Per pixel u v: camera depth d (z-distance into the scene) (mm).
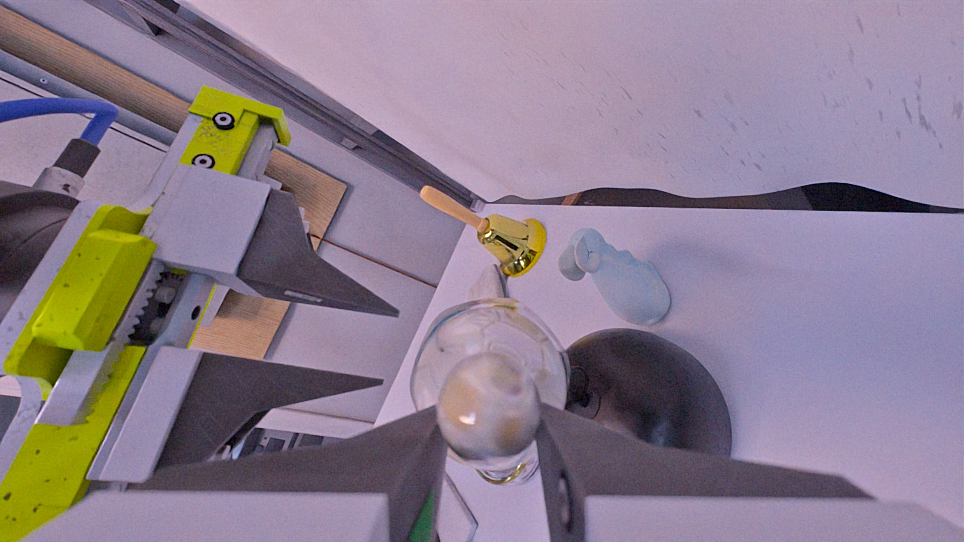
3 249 100
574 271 254
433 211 1156
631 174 353
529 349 119
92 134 142
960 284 183
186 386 109
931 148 171
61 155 135
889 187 212
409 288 1152
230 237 125
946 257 190
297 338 1001
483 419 58
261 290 142
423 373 122
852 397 196
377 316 1111
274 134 162
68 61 697
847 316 211
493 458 60
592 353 257
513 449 60
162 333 124
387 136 1047
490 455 59
